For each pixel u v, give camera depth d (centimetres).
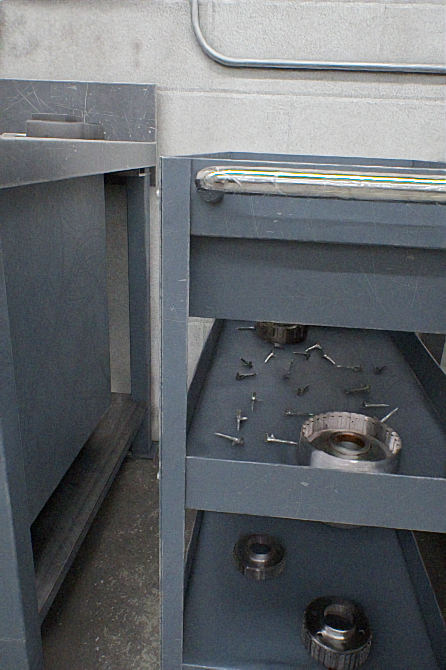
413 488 61.0
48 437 98.0
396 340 123.3
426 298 57.6
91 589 111.5
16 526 73.8
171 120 135.7
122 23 129.4
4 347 66.8
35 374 90.5
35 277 87.9
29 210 84.1
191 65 131.1
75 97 133.7
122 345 157.9
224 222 52.9
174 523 65.4
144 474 150.8
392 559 104.1
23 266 83.4
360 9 123.9
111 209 144.8
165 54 130.8
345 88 129.6
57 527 102.8
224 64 130.3
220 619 89.3
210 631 87.0
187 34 128.9
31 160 67.4
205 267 58.7
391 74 127.7
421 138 131.8
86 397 117.8
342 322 59.3
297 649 84.6
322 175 43.1
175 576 68.2
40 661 86.0
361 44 126.2
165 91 133.8
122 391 163.1
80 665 95.3
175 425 60.8
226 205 52.3
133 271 141.0
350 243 52.5
